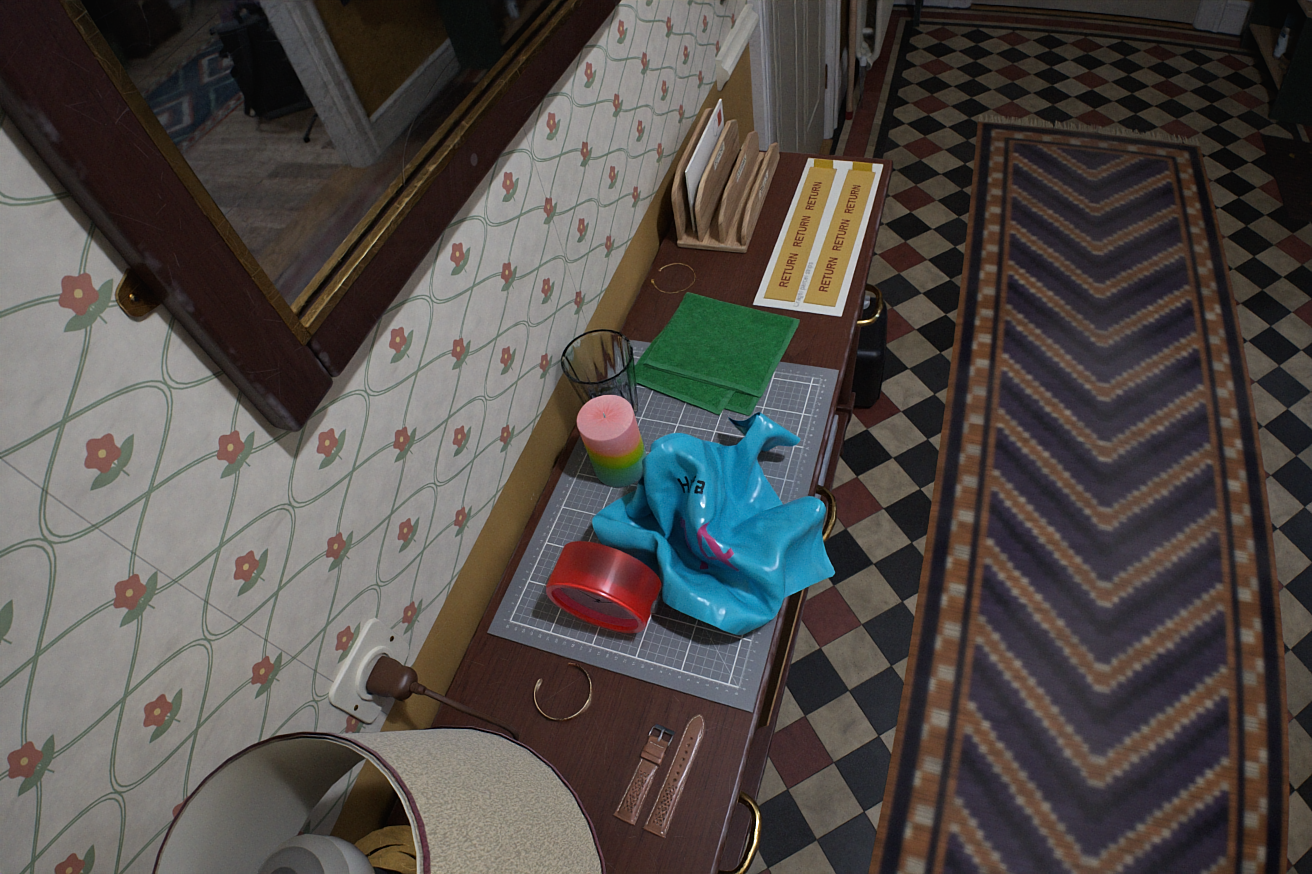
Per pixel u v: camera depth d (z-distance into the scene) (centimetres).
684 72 112.9
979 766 134.6
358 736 38.9
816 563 78.7
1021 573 155.8
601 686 73.8
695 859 63.1
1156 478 163.3
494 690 75.3
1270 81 250.4
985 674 144.6
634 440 82.5
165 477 42.0
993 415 180.8
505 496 83.5
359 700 63.1
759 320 99.3
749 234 109.2
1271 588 143.3
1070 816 126.3
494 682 75.8
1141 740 131.6
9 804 34.1
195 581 45.3
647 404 94.5
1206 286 194.6
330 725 60.6
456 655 79.3
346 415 56.4
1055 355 188.7
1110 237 211.3
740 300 103.6
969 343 195.5
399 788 34.3
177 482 42.9
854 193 113.4
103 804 40.2
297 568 54.1
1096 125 245.6
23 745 35.0
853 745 141.3
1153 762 128.8
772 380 93.7
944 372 191.7
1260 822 118.2
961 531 163.9
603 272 97.8
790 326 98.1
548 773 49.8
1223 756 126.6
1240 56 262.6
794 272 104.8
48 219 32.6
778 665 112.8
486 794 40.5
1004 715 139.3
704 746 68.8
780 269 105.7
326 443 54.9
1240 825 118.8
